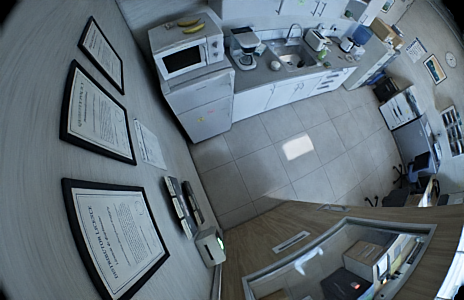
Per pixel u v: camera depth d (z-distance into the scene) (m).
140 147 0.589
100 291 0.134
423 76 1.218
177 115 1.324
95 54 0.342
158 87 1.487
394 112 2.051
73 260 0.127
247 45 1.110
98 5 0.332
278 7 0.842
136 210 0.380
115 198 0.310
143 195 0.453
